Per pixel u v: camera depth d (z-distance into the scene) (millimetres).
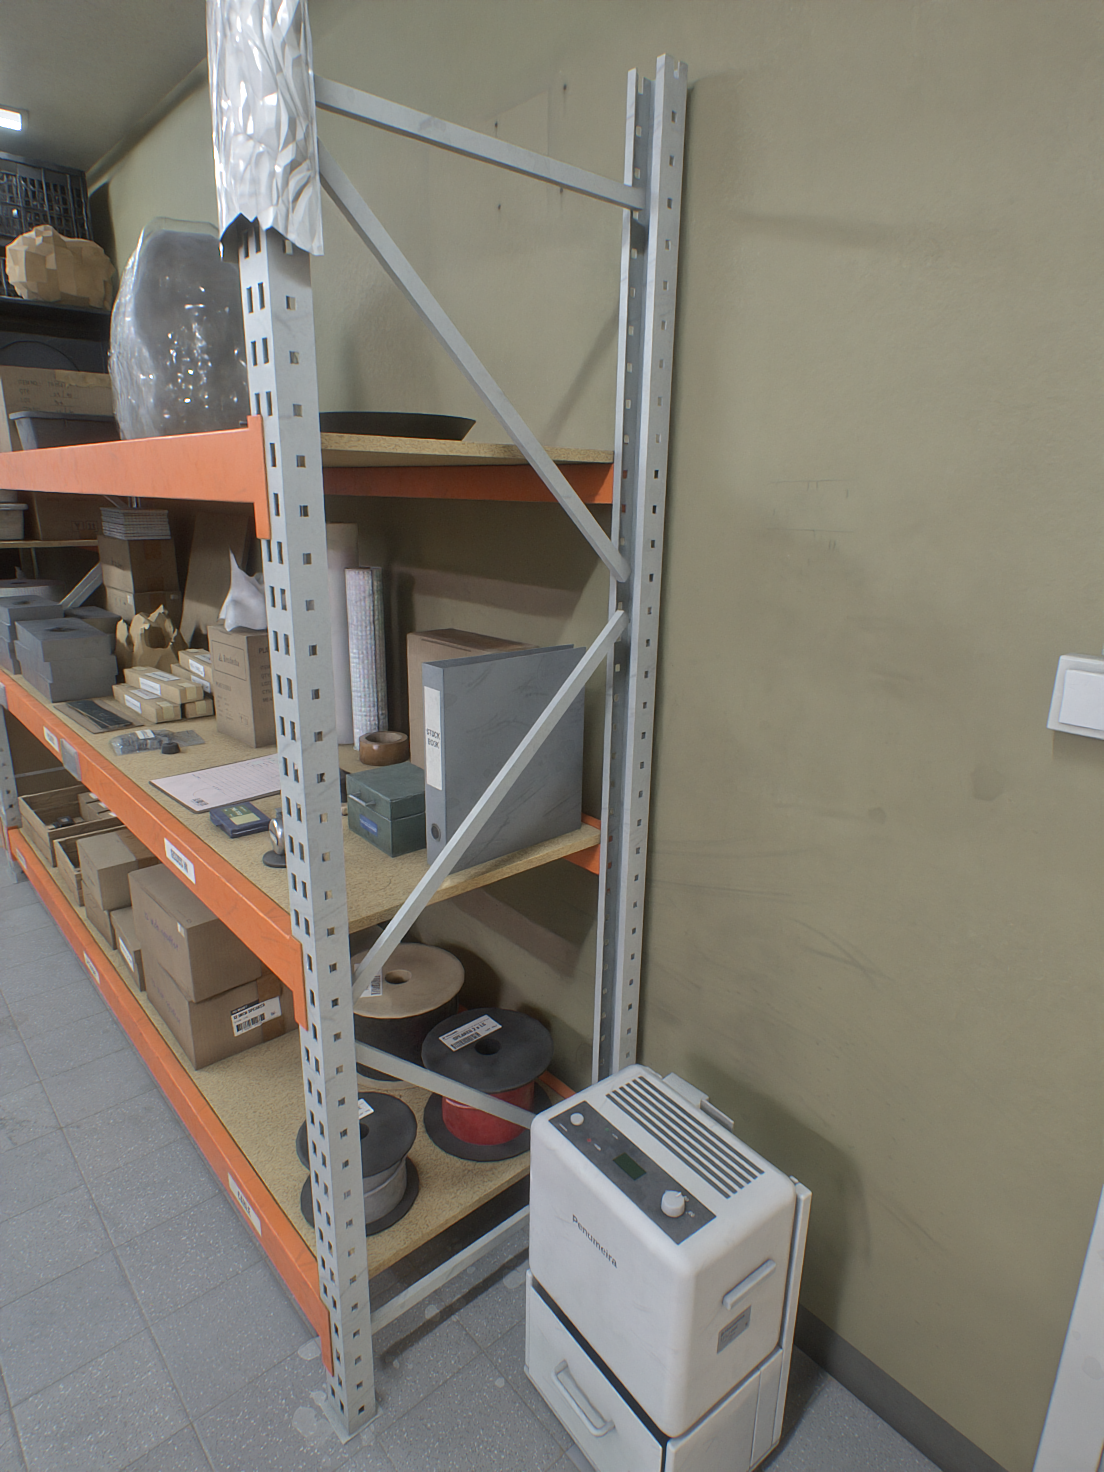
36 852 2735
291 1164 1496
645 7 1170
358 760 1793
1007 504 935
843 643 1113
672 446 1266
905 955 1124
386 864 1301
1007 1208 1078
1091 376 855
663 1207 1019
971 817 1025
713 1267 980
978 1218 1111
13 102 2448
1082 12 810
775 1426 1196
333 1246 1157
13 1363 1349
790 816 1223
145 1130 1839
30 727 2223
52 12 1974
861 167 989
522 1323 1428
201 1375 1336
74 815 2997
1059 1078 1001
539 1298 1232
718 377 1185
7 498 2855
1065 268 856
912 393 990
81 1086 1969
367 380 1862
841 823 1162
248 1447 1237
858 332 1026
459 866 1280
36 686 2349
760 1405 1148
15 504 2864
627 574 1275
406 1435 1256
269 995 1801
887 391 1012
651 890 1467
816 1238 1324
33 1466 1209
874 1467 1225
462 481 1548
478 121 1457
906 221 962
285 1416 1279
